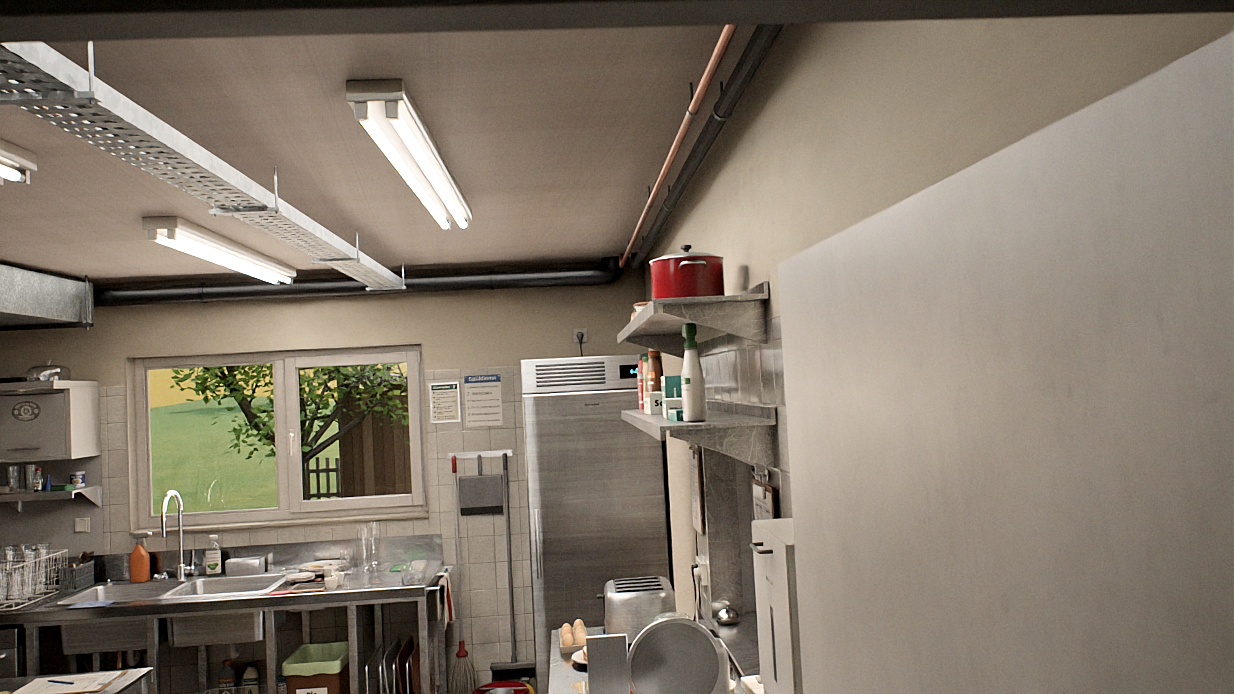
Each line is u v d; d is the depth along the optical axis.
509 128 2.546
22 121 2.264
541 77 2.142
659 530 4.646
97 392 5.158
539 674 4.570
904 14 0.478
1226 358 0.535
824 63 1.656
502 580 5.273
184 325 5.224
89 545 5.129
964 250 0.849
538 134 2.621
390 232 4.065
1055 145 0.696
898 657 1.056
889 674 1.086
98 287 5.202
